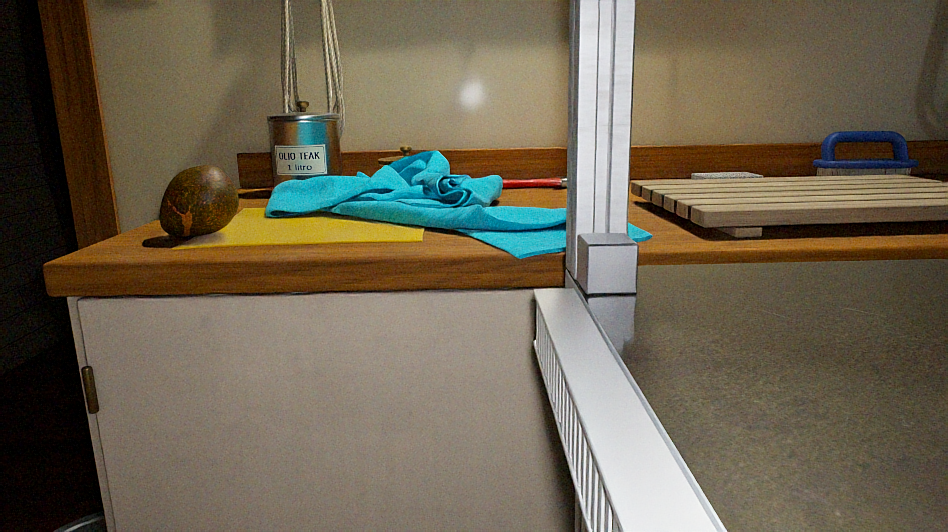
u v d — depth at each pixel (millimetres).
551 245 651
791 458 247
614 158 473
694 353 349
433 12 1140
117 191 1206
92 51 1141
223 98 1169
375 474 702
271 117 1020
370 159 1177
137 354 666
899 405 287
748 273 504
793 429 268
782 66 1170
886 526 207
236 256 647
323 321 660
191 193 694
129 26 1138
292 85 1165
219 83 1163
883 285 467
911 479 232
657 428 281
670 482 238
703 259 640
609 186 478
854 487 228
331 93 1110
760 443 258
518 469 703
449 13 1140
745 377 318
